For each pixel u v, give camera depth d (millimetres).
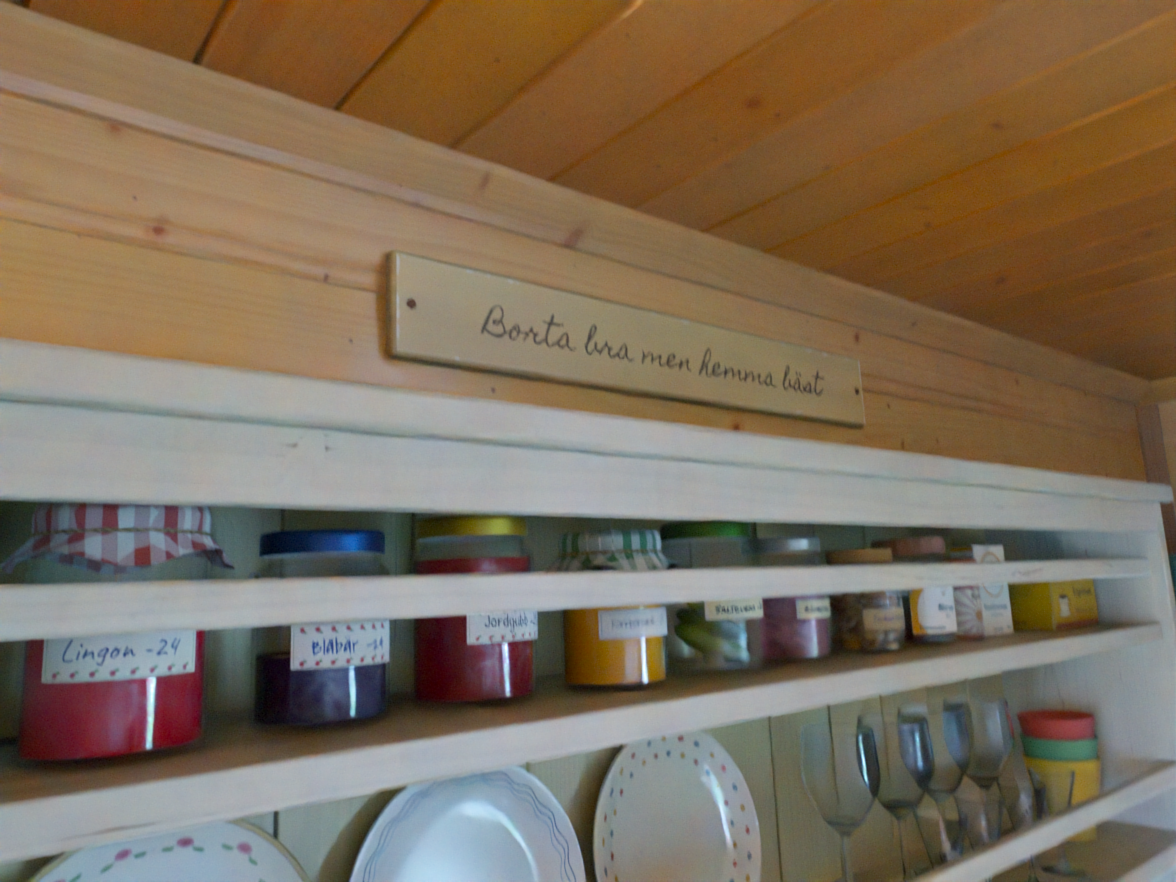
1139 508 988
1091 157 737
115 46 530
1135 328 1269
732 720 531
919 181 768
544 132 660
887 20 544
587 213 773
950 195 800
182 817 333
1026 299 1113
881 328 1095
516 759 430
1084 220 868
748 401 897
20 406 311
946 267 985
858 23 546
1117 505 948
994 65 598
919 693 1010
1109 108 665
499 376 718
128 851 477
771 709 555
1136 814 1009
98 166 547
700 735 759
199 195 584
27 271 512
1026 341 1306
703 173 737
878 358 1099
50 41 512
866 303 1051
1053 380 1415
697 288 897
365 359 643
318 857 550
